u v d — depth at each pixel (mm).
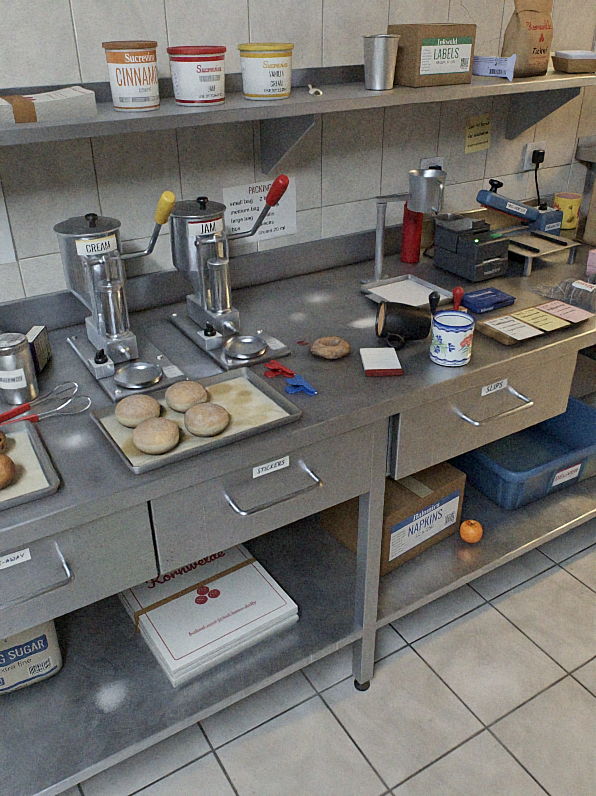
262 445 1220
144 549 1208
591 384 3006
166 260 1740
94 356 1489
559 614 2040
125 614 1744
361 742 1697
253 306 1750
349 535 1913
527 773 1626
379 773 1629
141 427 1175
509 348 1528
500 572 2190
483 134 2101
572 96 1912
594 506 2090
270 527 1349
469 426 1546
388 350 1504
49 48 1413
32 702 1528
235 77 1620
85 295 1445
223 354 1490
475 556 1910
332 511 1945
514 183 2258
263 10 1605
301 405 1325
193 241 1509
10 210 1502
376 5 1746
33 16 1375
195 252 1521
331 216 1941
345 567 1879
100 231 1384
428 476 1895
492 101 2071
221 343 1516
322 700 1802
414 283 1866
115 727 1474
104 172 1571
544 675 1859
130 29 1476
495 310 1712
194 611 1677
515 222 2302
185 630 1627
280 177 1368
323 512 1987
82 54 1449
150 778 1625
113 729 1470
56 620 1729
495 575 2179
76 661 1622
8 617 1120
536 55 1818
